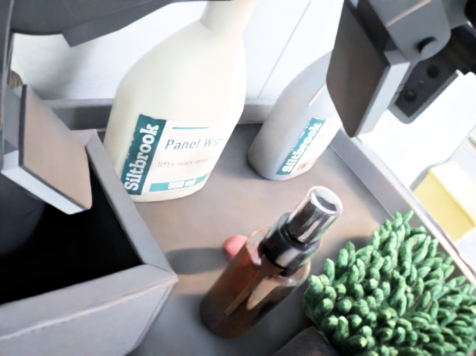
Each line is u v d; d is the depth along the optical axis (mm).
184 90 225
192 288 249
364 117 91
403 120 158
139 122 229
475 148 3111
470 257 2111
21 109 72
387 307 274
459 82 959
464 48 108
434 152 1407
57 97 332
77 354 138
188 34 219
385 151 996
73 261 208
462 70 127
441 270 316
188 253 270
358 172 468
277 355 214
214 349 219
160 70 218
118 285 123
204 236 289
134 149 243
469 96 1139
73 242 211
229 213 320
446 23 58
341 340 231
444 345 247
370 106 86
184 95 227
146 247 141
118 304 120
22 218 172
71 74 323
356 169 470
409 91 151
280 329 250
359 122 94
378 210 426
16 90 75
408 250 316
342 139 482
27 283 185
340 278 282
